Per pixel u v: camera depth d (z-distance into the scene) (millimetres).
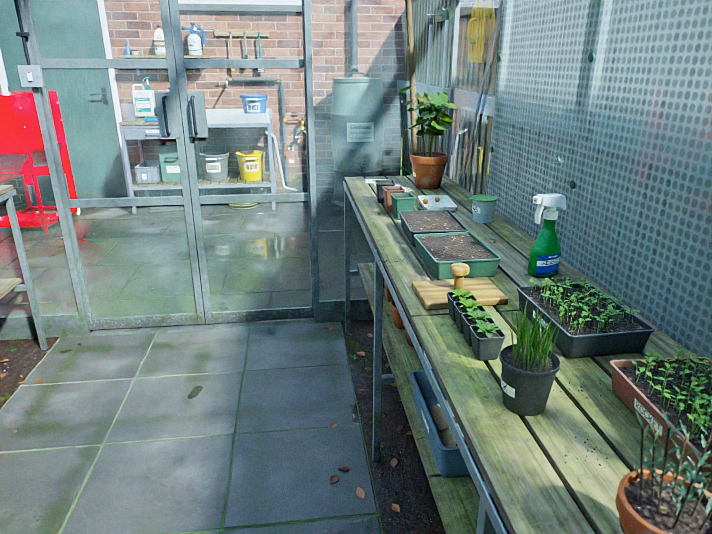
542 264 1335
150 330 2783
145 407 2166
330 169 5570
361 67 5250
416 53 4782
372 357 2532
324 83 5260
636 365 842
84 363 2480
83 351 2583
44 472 1823
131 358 2522
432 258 1337
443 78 3563
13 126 3952
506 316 1146
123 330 2783
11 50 4831
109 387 2297
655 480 589
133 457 1893
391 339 1960
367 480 1788
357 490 1744
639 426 801
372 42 5181
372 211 1949
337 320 2879
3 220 4376
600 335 962
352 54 5114
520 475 706
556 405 850
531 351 807
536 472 711
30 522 1625
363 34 5145
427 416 1373
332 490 1746
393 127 5499
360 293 3239
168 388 2292
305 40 2366
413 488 1753
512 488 684
